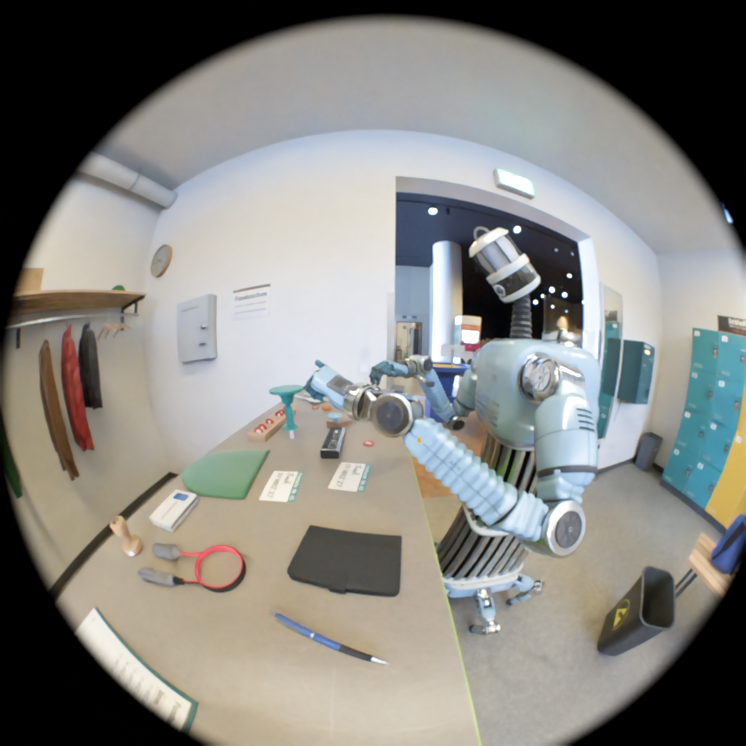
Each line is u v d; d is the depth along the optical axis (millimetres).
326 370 385
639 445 1634
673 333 1031
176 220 847
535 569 869
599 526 1001
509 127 519
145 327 1089
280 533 279
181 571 152
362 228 1055
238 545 236
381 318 1215
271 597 170
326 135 772
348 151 849
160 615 72
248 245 1030
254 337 1206
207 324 1072
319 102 423
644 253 947
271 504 341
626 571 527
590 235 999
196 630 85
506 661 387
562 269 5401
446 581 692
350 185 953
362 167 907
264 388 1297
